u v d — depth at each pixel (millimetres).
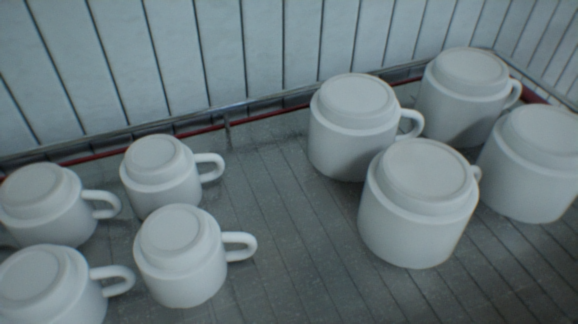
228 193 383
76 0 358
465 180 299
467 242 347
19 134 422
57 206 318
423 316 303
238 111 505
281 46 466
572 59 688
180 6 394
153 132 480
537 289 318
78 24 372
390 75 558
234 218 365
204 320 301
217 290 316
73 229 332
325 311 306
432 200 286
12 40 361
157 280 282
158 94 449
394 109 369
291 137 439
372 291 317
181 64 435
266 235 352
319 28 468
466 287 319
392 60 541
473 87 385
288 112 474
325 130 366
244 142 433
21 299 255
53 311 262
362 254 339
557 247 344
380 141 365
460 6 521
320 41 483
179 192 345
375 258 337
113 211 355
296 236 352
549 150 320
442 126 418
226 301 311
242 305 308
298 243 347
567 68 700
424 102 425
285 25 450
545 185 329
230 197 380
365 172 387
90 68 403
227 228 357
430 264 327
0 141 420
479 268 330
